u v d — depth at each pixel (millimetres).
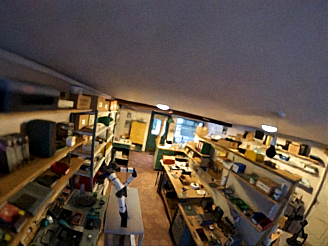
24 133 651
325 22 62
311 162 1822
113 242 1373
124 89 1633
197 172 2690
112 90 1967
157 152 4577
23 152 536
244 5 139
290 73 274
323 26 71
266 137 3229
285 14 109
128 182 1726
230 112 1663
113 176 1203
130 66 650
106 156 2545
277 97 518
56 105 646
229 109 1422
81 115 1502
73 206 1166
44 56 518
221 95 871
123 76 908
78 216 1029
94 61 618
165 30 289
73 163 1282
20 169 487
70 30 296
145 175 4187
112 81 1175
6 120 460
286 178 913
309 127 827
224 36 253
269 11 124
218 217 1495
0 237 194
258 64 318
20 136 519
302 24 102
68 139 1060
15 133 524
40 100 531
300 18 94
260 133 3469
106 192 2814
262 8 126
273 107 721
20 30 215
